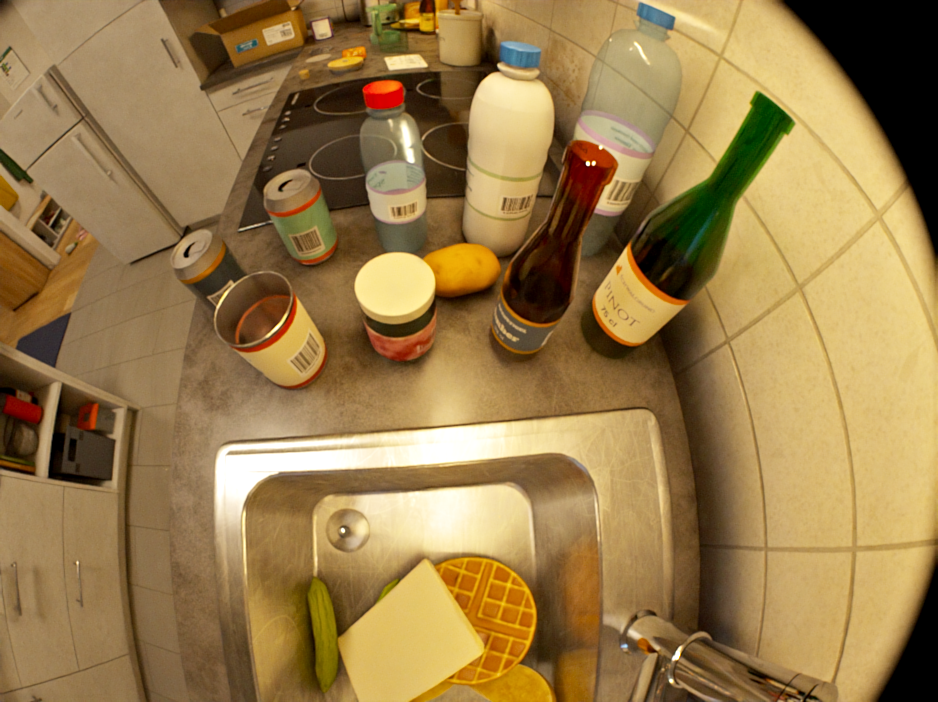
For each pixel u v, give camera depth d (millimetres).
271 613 330
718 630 185
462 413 322
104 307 1717
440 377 335
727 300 197
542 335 269
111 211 1291
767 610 129
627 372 312
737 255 170
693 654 138
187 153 1173
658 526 261
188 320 1537
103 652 847
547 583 384
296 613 387
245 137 1178
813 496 107
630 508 272
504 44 144
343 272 386
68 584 805
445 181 410
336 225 413
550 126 197
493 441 309
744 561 175
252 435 342
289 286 255
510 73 163
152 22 458
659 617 233
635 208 303
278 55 796
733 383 206
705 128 142
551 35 285
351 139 472
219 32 634
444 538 458
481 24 449
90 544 980
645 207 283
